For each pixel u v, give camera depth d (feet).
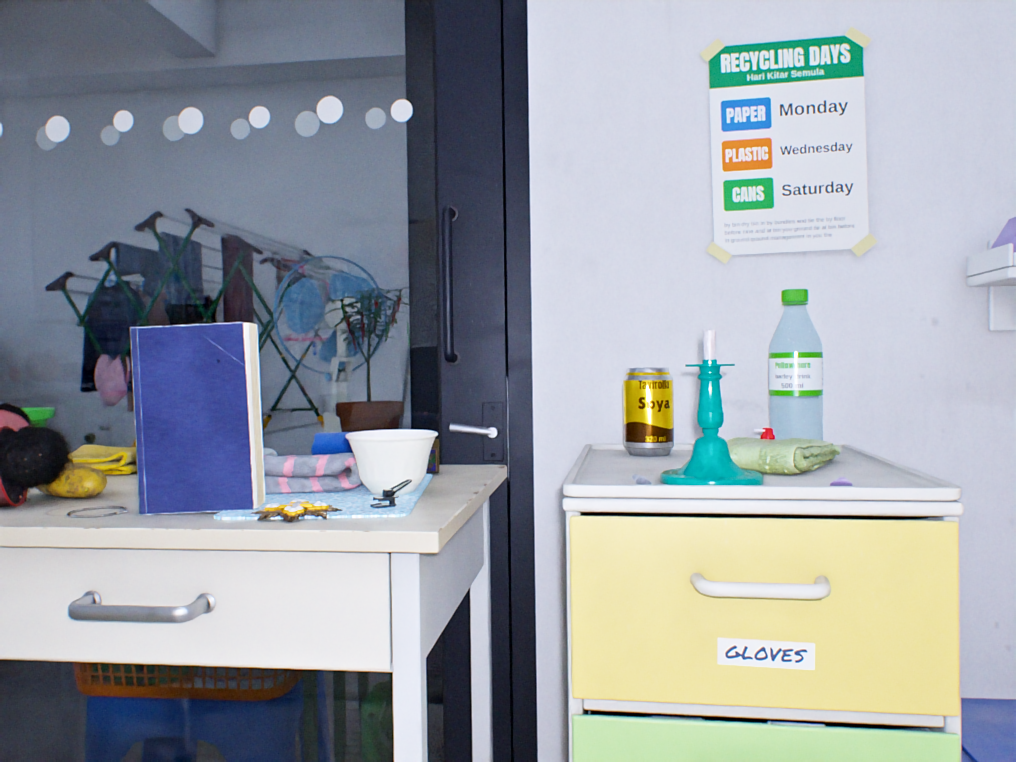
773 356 3.447
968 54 3.677
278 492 2.859
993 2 3.661
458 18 4.067
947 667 2.345
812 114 3.743
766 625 2.418
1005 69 3.659
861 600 2.377
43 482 2.754
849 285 3.754
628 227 3.873
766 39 3.783
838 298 3.761
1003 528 3.688
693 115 3.829
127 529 2.326
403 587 2.305
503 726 4.092
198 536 2.299
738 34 3.798
